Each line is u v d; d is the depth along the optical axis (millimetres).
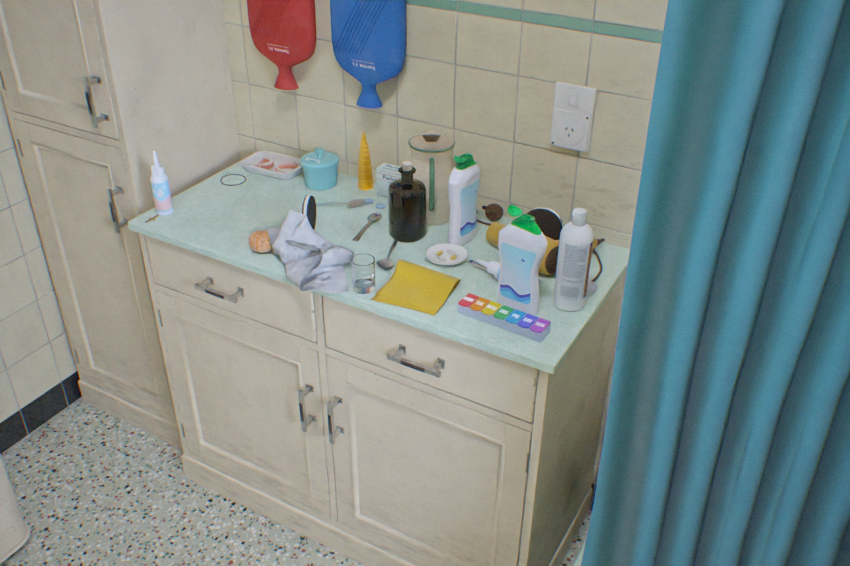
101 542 2191
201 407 2194
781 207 966
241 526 2243
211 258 1863
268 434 2094
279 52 2022
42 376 2521
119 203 2078
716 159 964
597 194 1830
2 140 2184
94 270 2291
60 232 2288
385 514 2003
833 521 1110
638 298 1154
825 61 870
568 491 1999
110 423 2584
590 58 1692
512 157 1897
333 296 1701
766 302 1030
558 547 2082
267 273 1772
